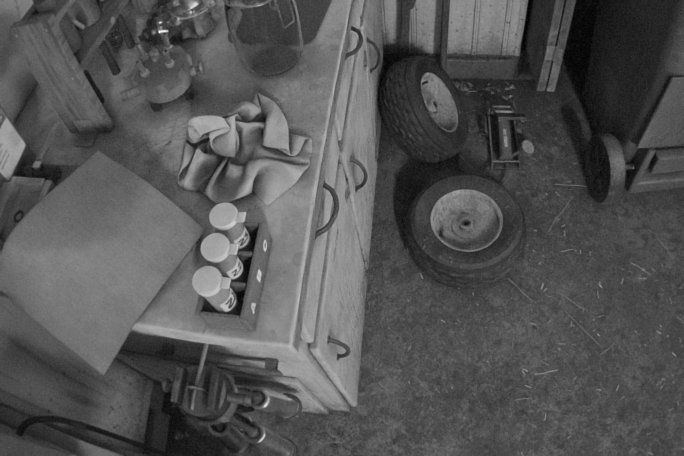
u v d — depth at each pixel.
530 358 1.416
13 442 0.356
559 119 1.991
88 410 0.944
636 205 1.722
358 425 1.318
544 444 1.244
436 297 1.561
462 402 1.348
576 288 1.546
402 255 1.659
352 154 1.181
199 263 0.603
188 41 0.883
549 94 2.079
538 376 1.378
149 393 1.263
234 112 0.721
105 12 0.740
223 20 0.915
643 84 1.411
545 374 1.380
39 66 0.630
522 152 1.832
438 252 1.490
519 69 2.088
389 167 1.884
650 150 1.550
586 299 1.519
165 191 0.674
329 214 0.914
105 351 0.566
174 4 0.849
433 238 1.528
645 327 1.437
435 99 1.859
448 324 1.503
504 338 1.463
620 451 1.195
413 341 1.475
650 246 1.615
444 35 1.856
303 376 0.933
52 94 0.680
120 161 0.712
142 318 0.555
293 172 0.672
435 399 1.358
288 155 0.698
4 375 0.679
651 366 1.353
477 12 1.872
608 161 1.576
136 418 1.162
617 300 1.506
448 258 1.475
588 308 1.500
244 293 0.553
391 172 1.869
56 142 0.747
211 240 0.517
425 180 1.840
